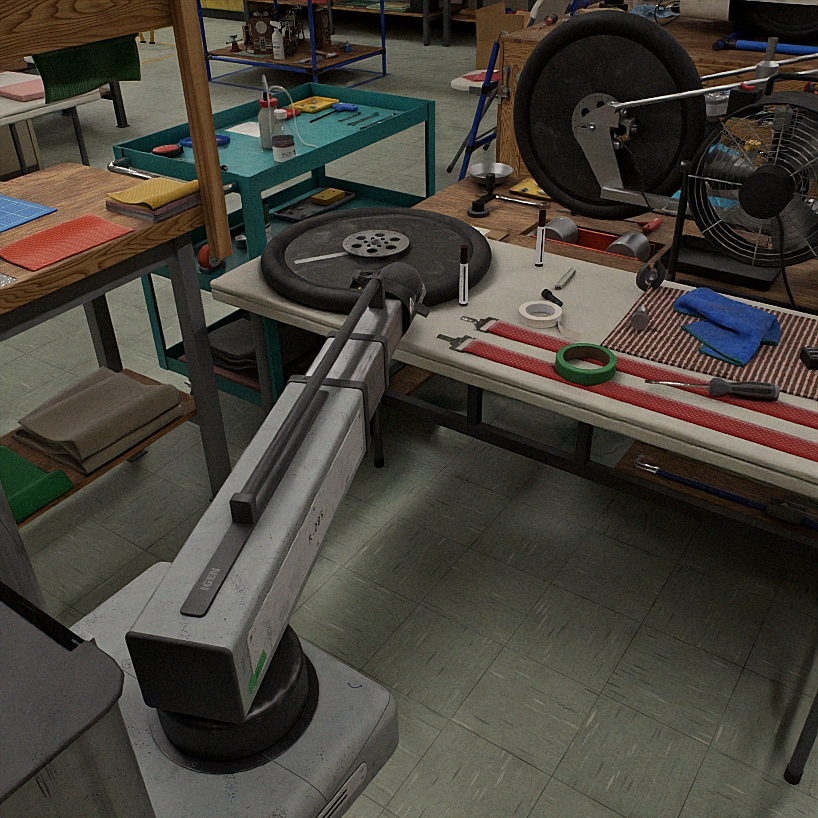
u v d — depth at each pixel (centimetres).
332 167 467.6
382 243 178.3
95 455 194.8
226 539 77.4
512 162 372.5
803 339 149.9
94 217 176.4
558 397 138.6
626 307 162.3
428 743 168.8
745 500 203.0
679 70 186.5
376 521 224.1
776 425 129.1
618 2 379.6
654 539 216.3
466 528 221.1
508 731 170.7
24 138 376.7
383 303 118.6
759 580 203.7
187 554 76.3
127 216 179.6
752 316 152.0
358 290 162.8
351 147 226.5
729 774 162.0
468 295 167.9
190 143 231.8
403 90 607.7
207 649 67.3
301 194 286.7
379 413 233.3
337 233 186.9
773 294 192.1
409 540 217.8
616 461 243.5
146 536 221.0
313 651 86.8
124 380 218.3
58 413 205.1
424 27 729.5
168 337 310.0
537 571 207.7
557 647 188.1
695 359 145.0
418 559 212.0
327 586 204.9
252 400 239.5
